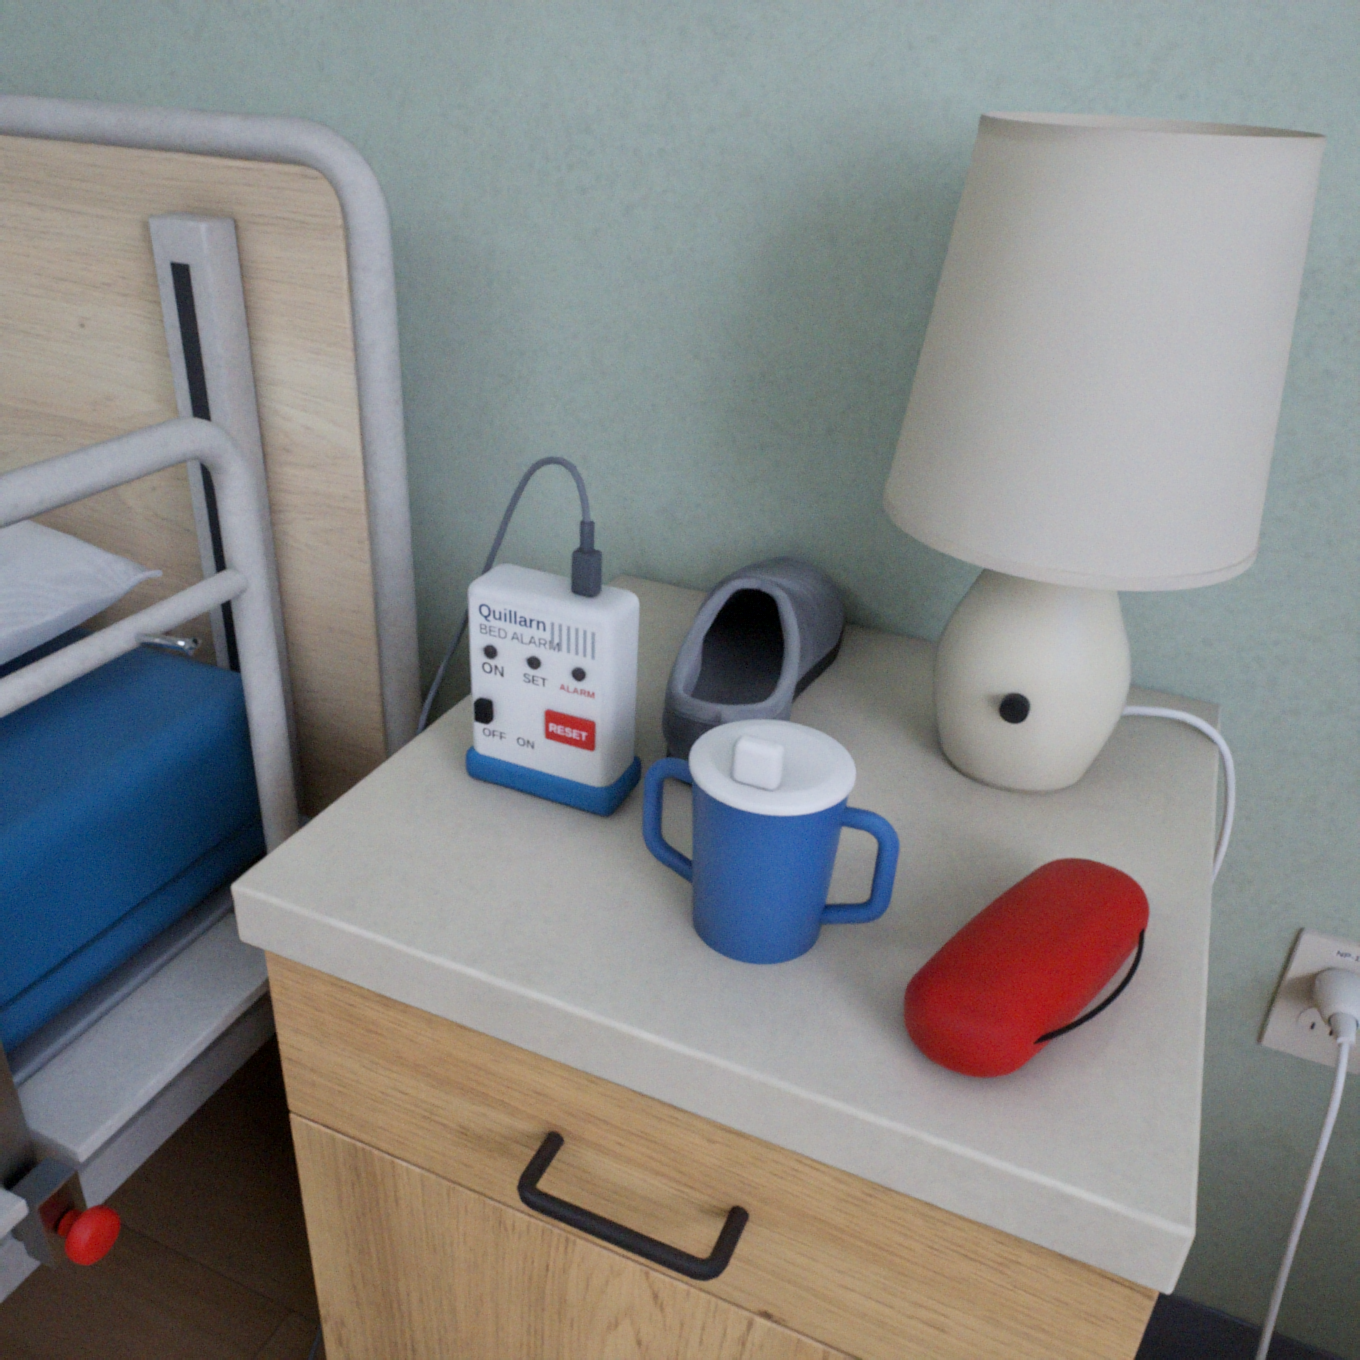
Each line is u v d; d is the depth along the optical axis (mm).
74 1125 711
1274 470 741
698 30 770
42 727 813
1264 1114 939
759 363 848
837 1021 531
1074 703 656
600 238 857
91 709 837
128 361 951
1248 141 502
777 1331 592
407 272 935
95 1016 785
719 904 552
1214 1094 950
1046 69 700
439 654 1091
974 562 596
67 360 978
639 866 624
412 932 571
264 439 927
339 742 1038
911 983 513
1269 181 512
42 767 770
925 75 727
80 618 868
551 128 838
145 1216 1188
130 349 944
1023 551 580
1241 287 527
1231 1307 1035
